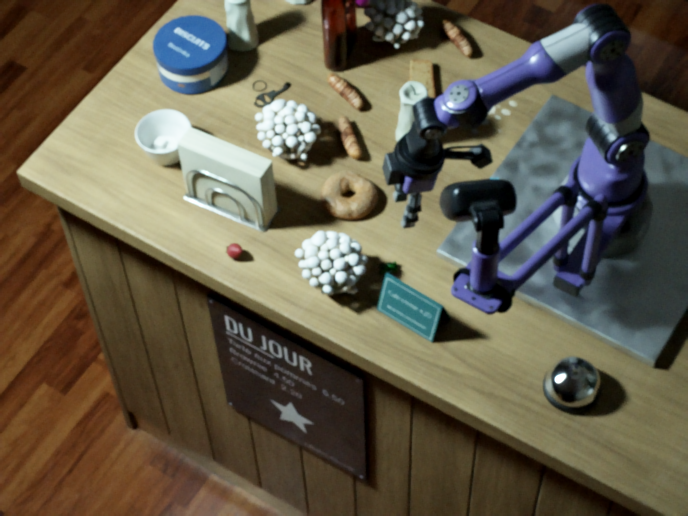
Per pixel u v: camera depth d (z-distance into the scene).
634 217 2.125
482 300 1.719
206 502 2.959
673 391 2.025
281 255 2.186
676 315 2.076
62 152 2.320
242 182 2.146
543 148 2.264
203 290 2.325
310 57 2.418
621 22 1.794
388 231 2.205
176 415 2.835
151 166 2.296
